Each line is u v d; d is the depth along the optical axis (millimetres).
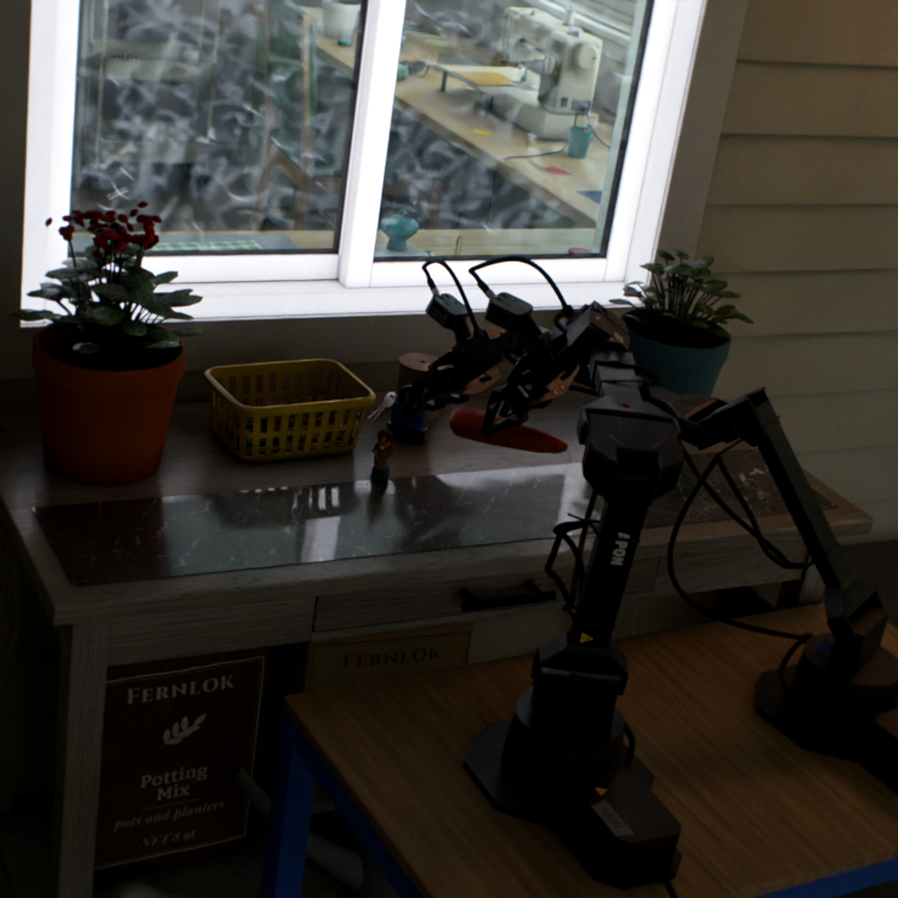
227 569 1948
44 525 1984
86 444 2065
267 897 2069
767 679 2137
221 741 2341
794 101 2622
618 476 1649
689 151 2573
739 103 2578
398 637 2413
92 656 1903
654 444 1674
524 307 2017
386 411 2442
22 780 2547
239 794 2404
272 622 2001
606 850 1734
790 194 2698
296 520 2085
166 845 2381
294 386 2340
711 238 2670
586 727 1844
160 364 2138
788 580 2364
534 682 1828
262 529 2050
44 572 1886
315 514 2107
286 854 2029
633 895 1719
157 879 2372
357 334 2457
